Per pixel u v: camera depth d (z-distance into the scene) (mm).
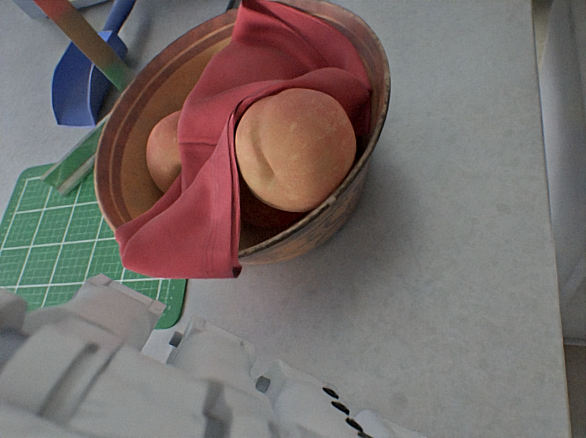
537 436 279
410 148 399
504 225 341
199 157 354
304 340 359
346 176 290
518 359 300
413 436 88
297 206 286
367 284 360
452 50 428
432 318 331
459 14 444
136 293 85
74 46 610
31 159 601
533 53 395
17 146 626
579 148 552
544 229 329
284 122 261
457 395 304
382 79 317
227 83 376
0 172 614
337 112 278
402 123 413
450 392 306
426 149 393
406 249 361
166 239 301
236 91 347
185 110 359
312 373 345
